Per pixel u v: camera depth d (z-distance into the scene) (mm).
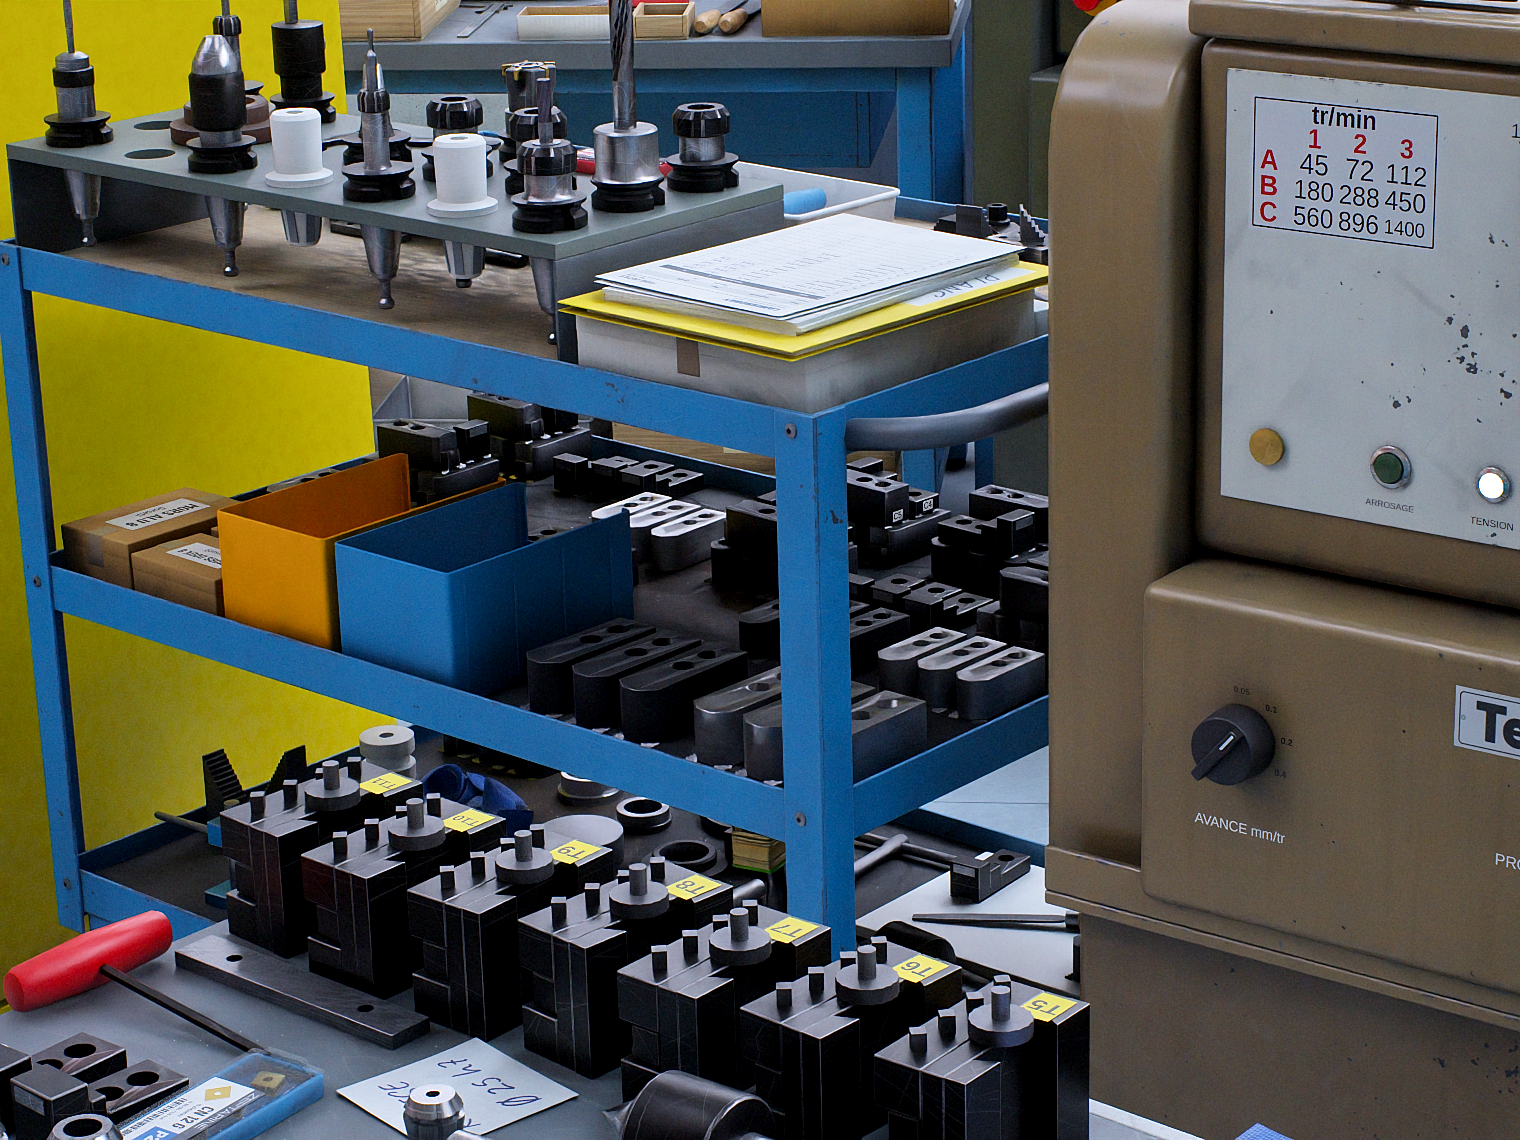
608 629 3087
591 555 3139
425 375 2937
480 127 7036
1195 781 2561
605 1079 1519
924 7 4791
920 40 4771
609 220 2886
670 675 2963
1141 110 2490
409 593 3044
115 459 3755
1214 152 2487
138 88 3716
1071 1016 1423
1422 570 2475
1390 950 2495
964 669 2993
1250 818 2540
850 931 2807
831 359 2684
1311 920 2531
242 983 1612
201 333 3859
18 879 3696
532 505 3610
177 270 3256
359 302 3117
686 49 4811
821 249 2888
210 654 3243
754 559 3298
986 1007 1415
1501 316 2379
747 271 2820
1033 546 3299
